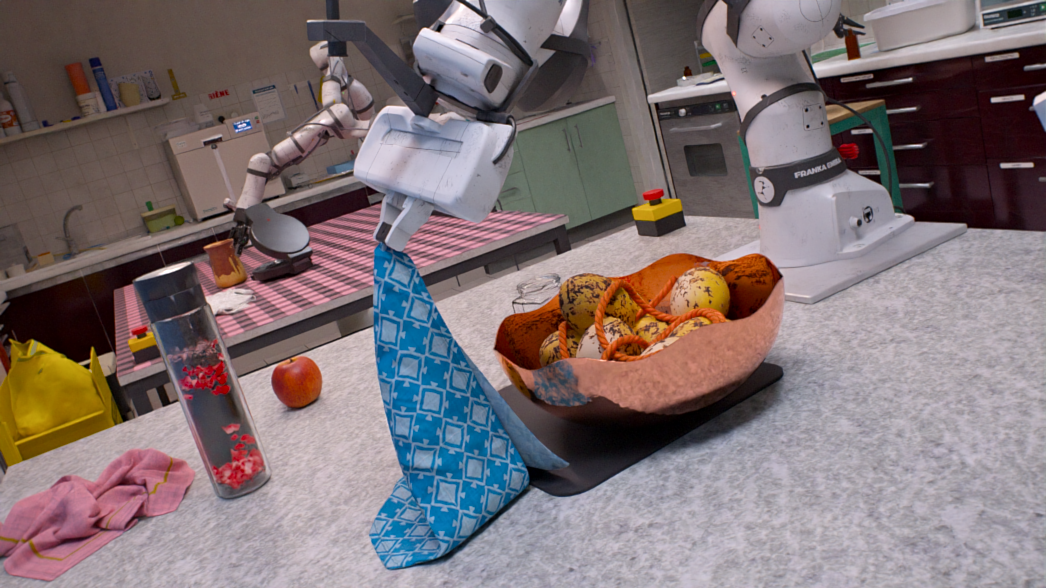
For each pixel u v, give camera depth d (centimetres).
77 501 99.0
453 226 292.3
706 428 83.0
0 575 95.4
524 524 74.9
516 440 79.7
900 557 57.5
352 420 112.5
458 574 70.2
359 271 258.3
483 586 67.5
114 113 494.5
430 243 271.9
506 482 77.6
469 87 73.5
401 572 72.9
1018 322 86.8
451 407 76.5
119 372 213.6
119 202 516.7
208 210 483.6
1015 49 267.3
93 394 290.8
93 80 505.3
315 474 98.5
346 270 266.2
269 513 91.6
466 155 69.7
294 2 547.7
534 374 80.8
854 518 63.0
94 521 98.0
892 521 61.4
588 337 87.6
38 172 497.7
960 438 69.3
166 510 99.9
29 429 283.5
